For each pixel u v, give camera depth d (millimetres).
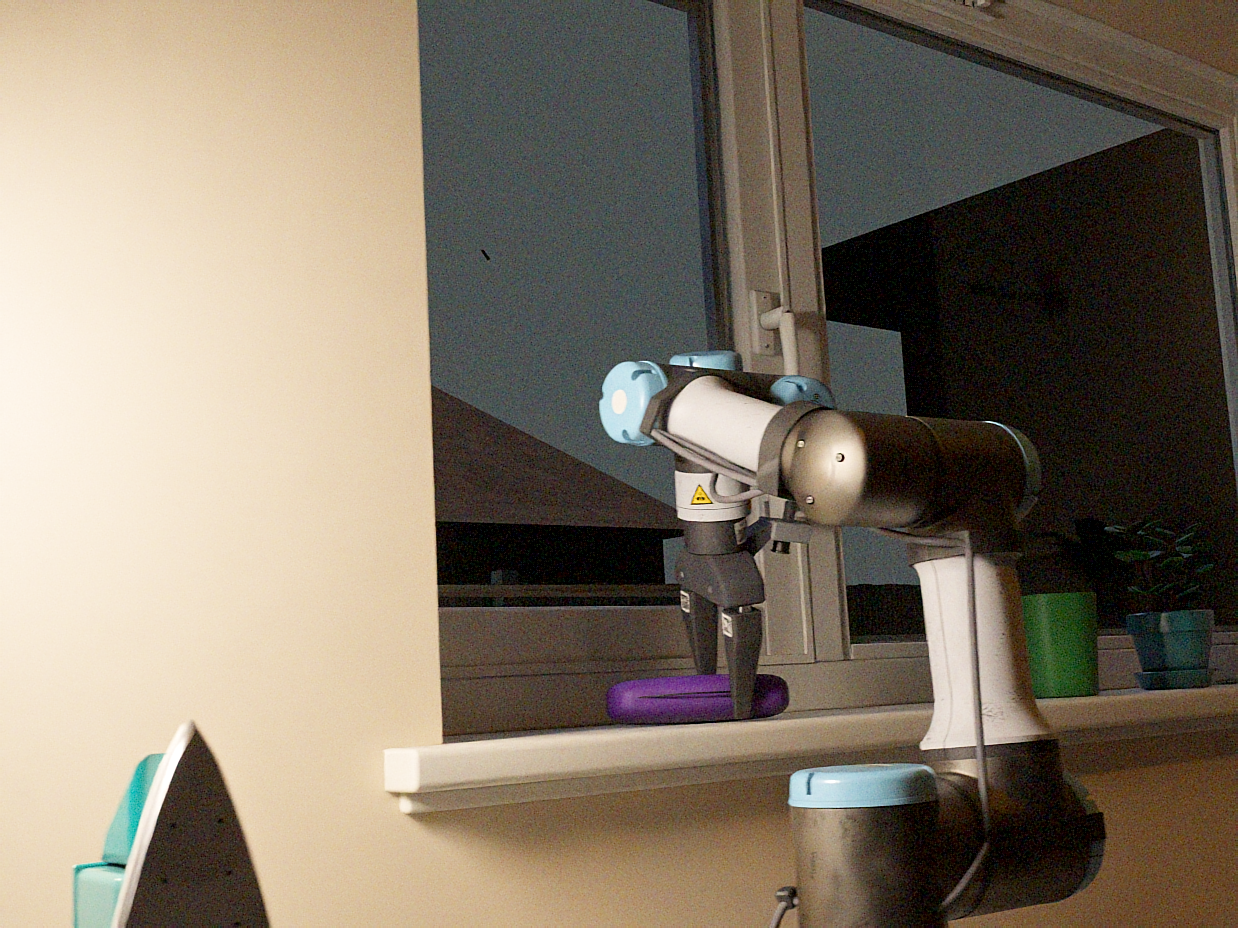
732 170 1721
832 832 910
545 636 1460
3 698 929
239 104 1088
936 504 1004
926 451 993
